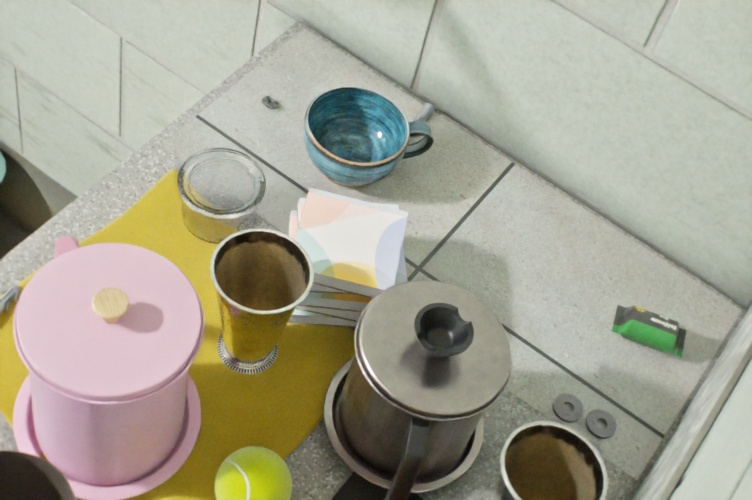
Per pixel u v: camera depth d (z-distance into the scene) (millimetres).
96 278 931
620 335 1209
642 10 1115
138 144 1807
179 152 1250
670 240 1273
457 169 1306
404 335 994
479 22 1246
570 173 1301
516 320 1197
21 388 1043
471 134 1343
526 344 1181
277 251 1059
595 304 1227
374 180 1230
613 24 1145
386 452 1026
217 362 1106
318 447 1072
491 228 1264
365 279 1086
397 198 1266
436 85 1342
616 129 1223
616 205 1289
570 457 993
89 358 888
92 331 901
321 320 1143
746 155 1146
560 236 1274
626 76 1174
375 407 991
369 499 1048
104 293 903
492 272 1228
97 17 1669
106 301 898
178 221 1196
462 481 1078
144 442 965
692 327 1231
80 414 909
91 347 893
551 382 1159
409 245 1230
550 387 1155
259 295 1102
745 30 1063
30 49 1827
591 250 1270
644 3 1109
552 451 999
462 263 1228
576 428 1132
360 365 975
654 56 1143
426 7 1278
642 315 1183
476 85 1305
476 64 1285
